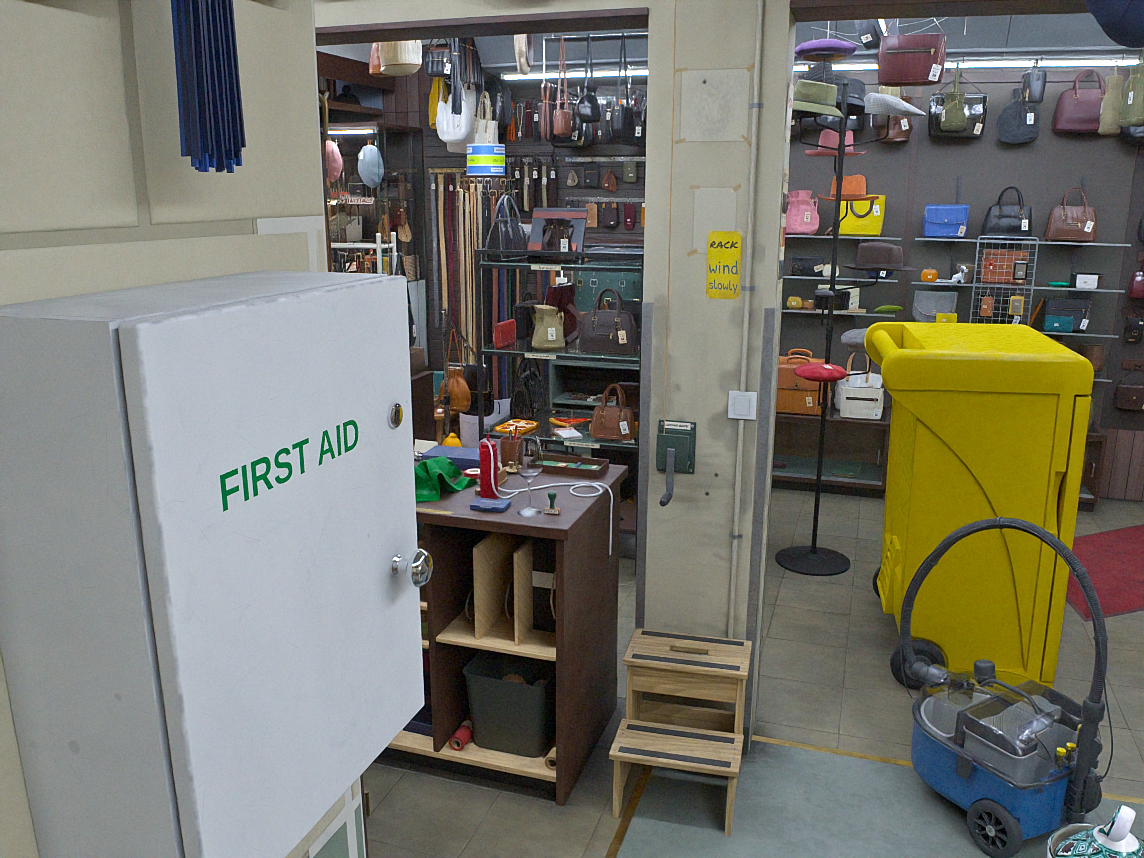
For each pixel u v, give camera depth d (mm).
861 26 4167
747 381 2816
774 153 2637
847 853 2629
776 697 3461
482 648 2805
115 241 684
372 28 2907
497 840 2684
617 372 6795
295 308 652
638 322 4764
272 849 676
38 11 599
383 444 788
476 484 2970
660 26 2650
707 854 2629
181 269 750
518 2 2759
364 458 760
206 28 663
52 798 632
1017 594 3352
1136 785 2917
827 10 2543
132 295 646
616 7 2675
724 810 2820
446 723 2977
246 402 609
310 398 679
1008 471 3254
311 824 725
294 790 698
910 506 3377
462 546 2988
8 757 624
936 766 2761
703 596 3027
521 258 4578
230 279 762
